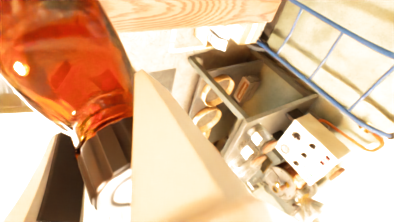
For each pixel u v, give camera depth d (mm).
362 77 1416
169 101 66
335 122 1613
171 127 51
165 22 295
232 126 2546
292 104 1513
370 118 1432
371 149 1416
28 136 419
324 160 1354
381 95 1362
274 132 1695
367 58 1374
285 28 1764
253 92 2015
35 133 423
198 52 1703
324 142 1365
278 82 1925
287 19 1733
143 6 265
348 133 1558
